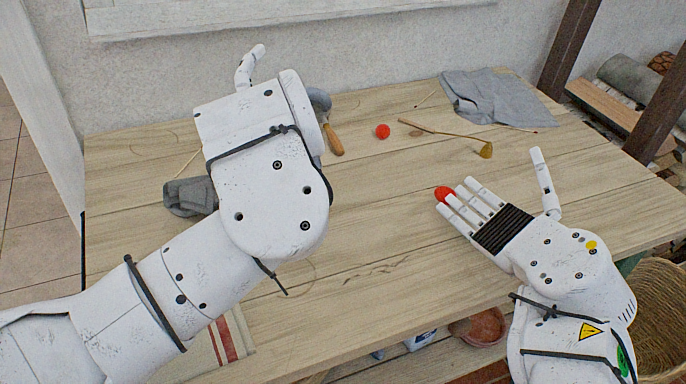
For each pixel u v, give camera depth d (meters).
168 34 0.768
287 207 0.336
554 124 0.965
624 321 0.468
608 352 0.398
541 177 0.629
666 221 0.763
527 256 0.497
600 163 0.875
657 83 1.161
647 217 0.767
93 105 0.832
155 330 0.335
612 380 0.391
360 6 0.882
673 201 0.802
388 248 0.683
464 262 0.671
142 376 0.352
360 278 0.638
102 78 0.807
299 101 0.370
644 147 0.984
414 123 0.923
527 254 0.499
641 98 1.179
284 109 0.372
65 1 0.711
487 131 0.935
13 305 1.430
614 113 1.158
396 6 0.904
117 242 0.662
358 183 0.790
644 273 1.431
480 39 1.093
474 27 1.062
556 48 1.139
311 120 0.373
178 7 0.797
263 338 0.562
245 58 0.562
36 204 1.758
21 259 1.562
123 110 0.860
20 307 0.346
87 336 0.331
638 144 0.995
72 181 0.890
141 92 0.851
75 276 1.524
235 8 0.819
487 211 0.659
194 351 0.537
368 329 0.579
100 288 0.345
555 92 1.200
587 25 1.084
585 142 0.925
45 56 0.744
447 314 0.603
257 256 0.332
